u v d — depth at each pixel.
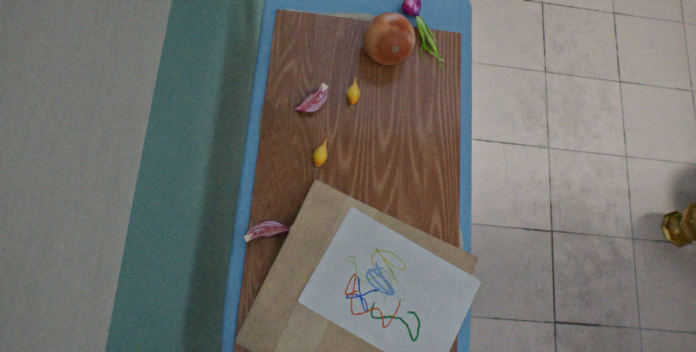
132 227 0.415
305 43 0.727
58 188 0.281
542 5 1.837
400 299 0.646
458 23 0.770
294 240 0.635
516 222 1.609
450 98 0.733
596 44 1.822
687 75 1.836
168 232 0.534
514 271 1.567
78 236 0.313
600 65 1.801
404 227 0.671
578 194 1.660
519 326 1.525
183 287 0.634
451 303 0.653
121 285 0.401
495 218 1.604
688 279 1.631
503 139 1.678
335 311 0.633
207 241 0.775
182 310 0.641
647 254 1.636
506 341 1.509
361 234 0.661
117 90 0.353
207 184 0.729
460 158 0.713
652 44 1.853
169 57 0.471
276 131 0.688
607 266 1.608
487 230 1.590
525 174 1.655
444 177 0.700
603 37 1.834
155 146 0.457
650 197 1.690
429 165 0.702
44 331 0.281
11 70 0.226
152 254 0.481
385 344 0.630
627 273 1.611
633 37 1.850
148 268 0.472
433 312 0.647
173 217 0.549
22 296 0.254
